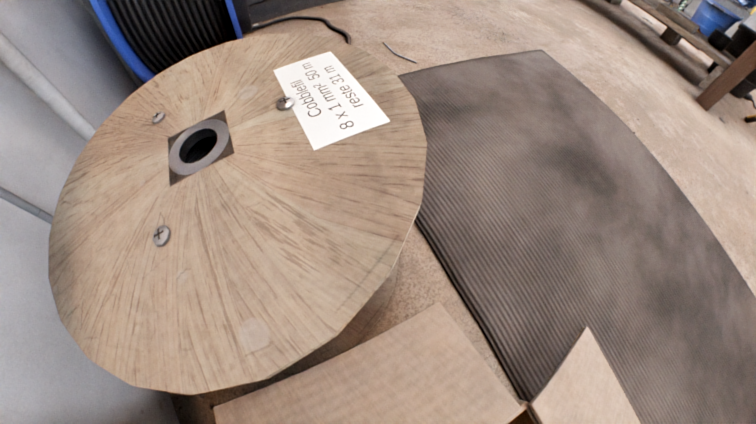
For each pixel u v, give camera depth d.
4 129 0.119
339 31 0.518
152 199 0.126
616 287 0.284
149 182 0.131
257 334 0.099
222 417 0.123
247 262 0.113
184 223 0.120
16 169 0.127
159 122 0.153
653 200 0.351
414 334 0.151
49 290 0.133
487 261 0.300
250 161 0.137
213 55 0.190
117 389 0.158
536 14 0.670
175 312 0.100
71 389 0.116
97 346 0.088
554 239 0.314
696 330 0.249
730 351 0.228
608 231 0.321
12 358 0.086
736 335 0.238
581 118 0.427
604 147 0.397
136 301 0.100
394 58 0.476
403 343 0.148
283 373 0.245
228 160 0.137
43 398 0.094
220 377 0.090
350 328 0.262
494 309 0.276
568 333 0.261
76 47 0.227
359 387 0.133
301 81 0.167
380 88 0.164
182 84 0.173
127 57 0.228
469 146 0.374
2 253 0.102
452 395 0.123
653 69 0.614
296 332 0.101
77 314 0.093
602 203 0.342
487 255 0.304
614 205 0.342
